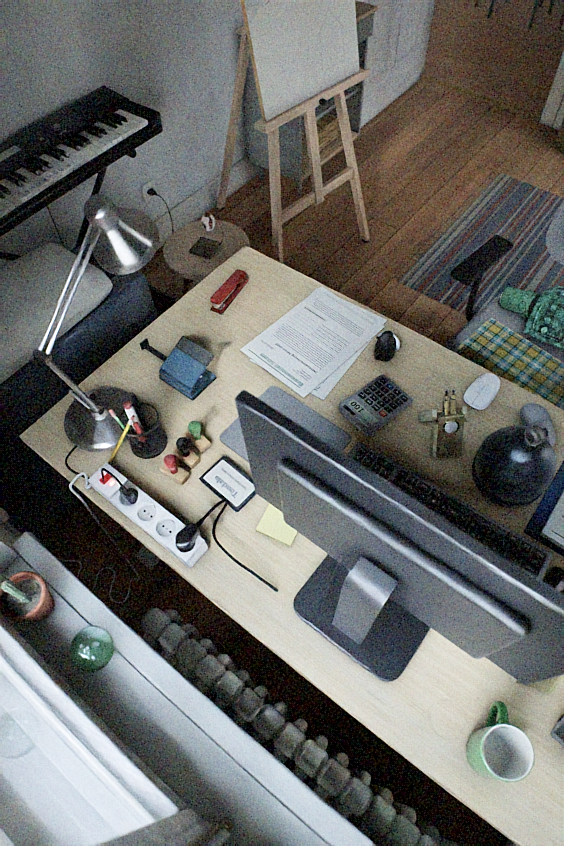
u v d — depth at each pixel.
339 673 0.931
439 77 3.530
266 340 1.336
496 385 1.211
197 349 1.243
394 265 2.543
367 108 3.134
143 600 1.744
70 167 1.670
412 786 1.444
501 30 3.933
